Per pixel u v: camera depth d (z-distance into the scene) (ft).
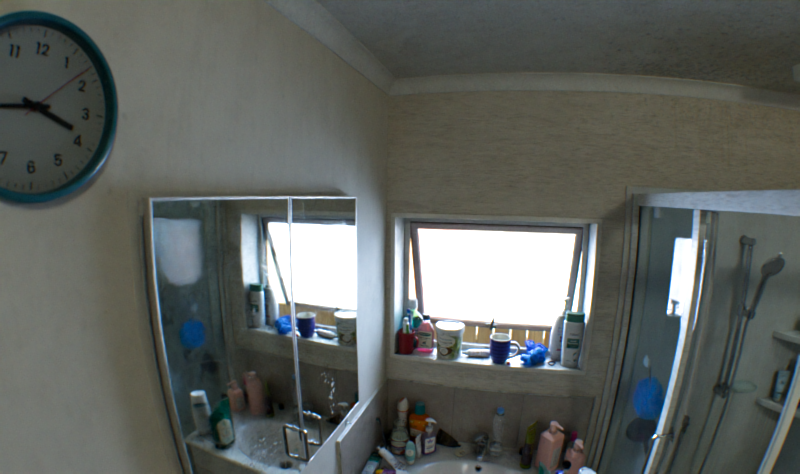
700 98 3.623
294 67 2.651
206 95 1.830
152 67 1.454
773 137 3.331
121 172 1.367
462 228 5.144
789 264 3.355
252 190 2.301
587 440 4.369
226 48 1.927
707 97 3.575
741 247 3.589
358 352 4.138
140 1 1.301
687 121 3.712
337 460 3.571
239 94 2.095
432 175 4.727
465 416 4.829
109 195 1.315
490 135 4.469
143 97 1.434
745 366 3.616
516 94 4.325
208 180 1.913
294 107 2.708
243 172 2.203
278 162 2.565
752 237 3.529
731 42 2.381
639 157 3.949
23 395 0.876
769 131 3.343
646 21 2.437
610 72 3.757
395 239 4.917
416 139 4.747
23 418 0.855
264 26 2.237
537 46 3.301
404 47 3.529
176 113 1.643
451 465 4.439
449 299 5.781
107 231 1.313
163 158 1.595
